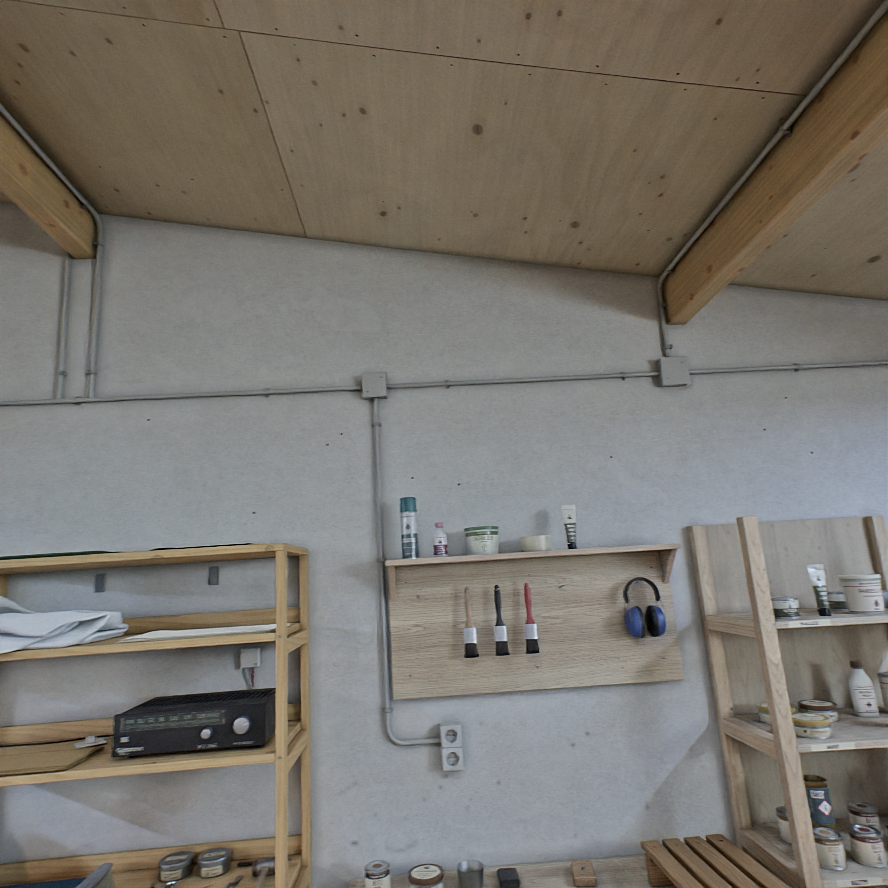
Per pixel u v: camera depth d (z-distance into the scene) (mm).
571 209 2021
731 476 2231
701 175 1804
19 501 2115
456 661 2031
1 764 1658
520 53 1457
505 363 2289
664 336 2318
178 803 1939
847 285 2320
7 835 1905
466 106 1631
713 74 1464
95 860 1884
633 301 2362
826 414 2295
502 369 2284
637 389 2288
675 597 2132
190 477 2155
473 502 2174
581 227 2114
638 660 2054
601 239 2173
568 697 2049
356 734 2000
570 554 1990
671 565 2067
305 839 1890
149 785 1947
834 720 1903
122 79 1669
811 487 2234
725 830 1984
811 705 1931
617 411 2266
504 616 2067
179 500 2136
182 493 2142
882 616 1775
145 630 2027
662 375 2259
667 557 2066
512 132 1707
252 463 2173
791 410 2293
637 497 2201
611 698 2054
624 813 1982
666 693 2064
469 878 1784
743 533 1818
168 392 2216
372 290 2330
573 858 1949
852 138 1364
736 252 1840
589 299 2357
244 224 2315
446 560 1971
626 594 2041
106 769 1590
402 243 2330
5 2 1476
